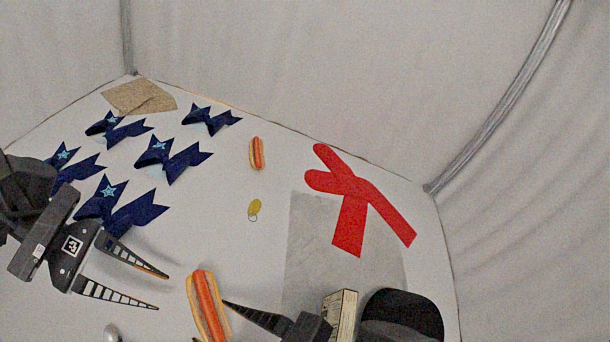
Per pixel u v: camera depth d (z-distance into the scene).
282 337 0.196
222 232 0.464
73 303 0.271
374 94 0.619
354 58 0.576
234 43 0.700
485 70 0.401
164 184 0.527
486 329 0.231
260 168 0.609
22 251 0.136
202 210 0.496
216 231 0.463
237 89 0.806
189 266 0.392
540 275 0.164
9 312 0.200
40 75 0.517
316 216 0.540
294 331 0.149
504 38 0.320
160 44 0.800
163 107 0.765
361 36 0.529
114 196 0.464
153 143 0.621
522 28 0.268
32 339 0.190
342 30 0.545
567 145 0.175
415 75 0.528
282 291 0.384
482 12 0.322
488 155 0.459
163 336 0.281
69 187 0.206
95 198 0.413
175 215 0.471
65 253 0.197
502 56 0.348
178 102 0.813
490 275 0.303
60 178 0.415
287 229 0.499
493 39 0.343
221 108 0.835
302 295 0.382
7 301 0.212
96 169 0.507
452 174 0.601
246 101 0.819
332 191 0.614
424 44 0.462
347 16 0.515
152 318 0.300
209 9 0.646
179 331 0.295
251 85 0.770
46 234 0.163
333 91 0.665
